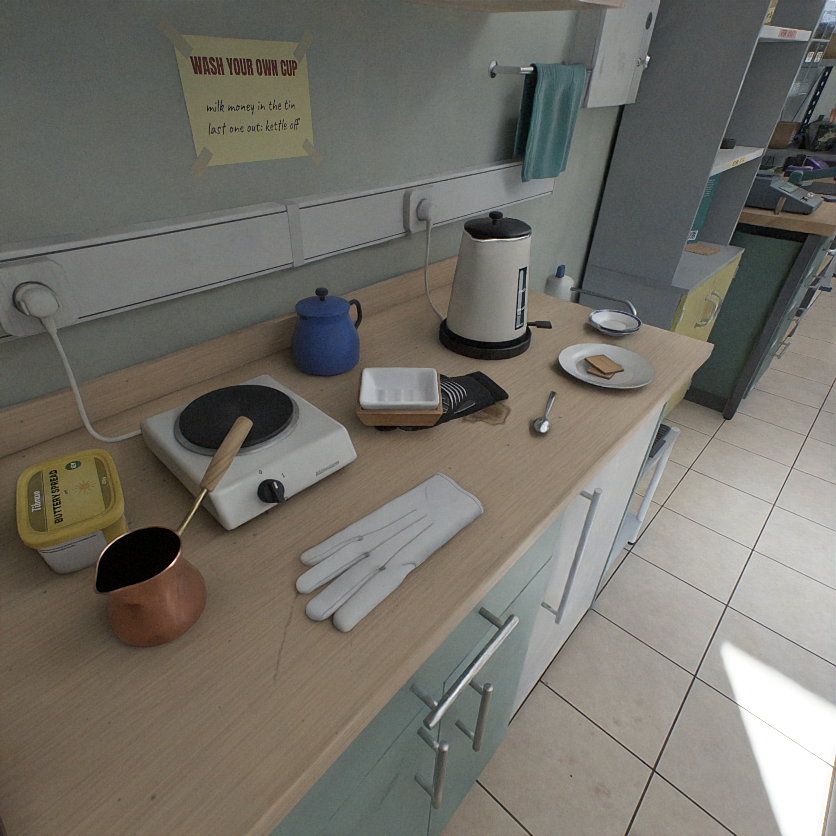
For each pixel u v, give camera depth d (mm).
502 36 1113
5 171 603
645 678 1400
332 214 912
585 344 984
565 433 771
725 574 1694
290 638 488
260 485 589
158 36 659
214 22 699
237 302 886
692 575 1685
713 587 1650
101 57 626
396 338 1018
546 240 1620
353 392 848
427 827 919
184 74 693
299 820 480
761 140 1895
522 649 942
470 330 942
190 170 744
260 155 812
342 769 510
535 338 1036
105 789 390
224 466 530
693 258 1950
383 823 696
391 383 788
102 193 679
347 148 929
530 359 962
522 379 900
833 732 1315
